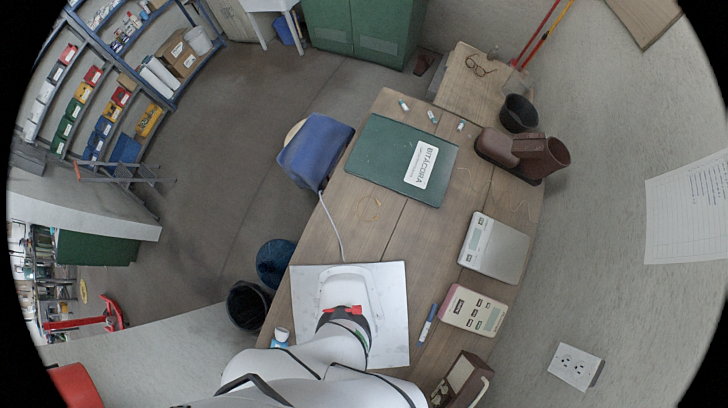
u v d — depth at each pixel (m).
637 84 0.218
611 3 0.213
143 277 1.189
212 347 0.612
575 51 0.508
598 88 0.386
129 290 1.146
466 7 1.084
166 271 1.217
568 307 0.334
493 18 1.062
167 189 1.365
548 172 0.498
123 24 0.605
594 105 0.409
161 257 1.239
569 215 0.455
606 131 0.353
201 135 1.469
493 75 0.855
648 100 0.189
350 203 0.582
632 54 0.209
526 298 0.501
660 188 0.167
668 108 0.131
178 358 0.434
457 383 0.406
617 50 0.268
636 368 0.097
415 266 0.547
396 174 0.576
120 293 1.126
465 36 1.344
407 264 0.548
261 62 1.635
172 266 1.229
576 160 0.478
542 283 0.464
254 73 1.604
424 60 1.485
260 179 1.380
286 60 1.628
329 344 0.268
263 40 1.551
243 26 1.426
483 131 0.567
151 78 1.109
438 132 0.630
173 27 1.165
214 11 1.223
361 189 0.590
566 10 0.497
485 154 0.585
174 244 1.268
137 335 0.368
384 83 1.552
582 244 0.371
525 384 0.317
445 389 0.421
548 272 0.460
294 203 1.345
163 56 1.136
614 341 0.173
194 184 1.373
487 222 0.542
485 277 0.539
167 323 0.543
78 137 0.679
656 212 0.172
